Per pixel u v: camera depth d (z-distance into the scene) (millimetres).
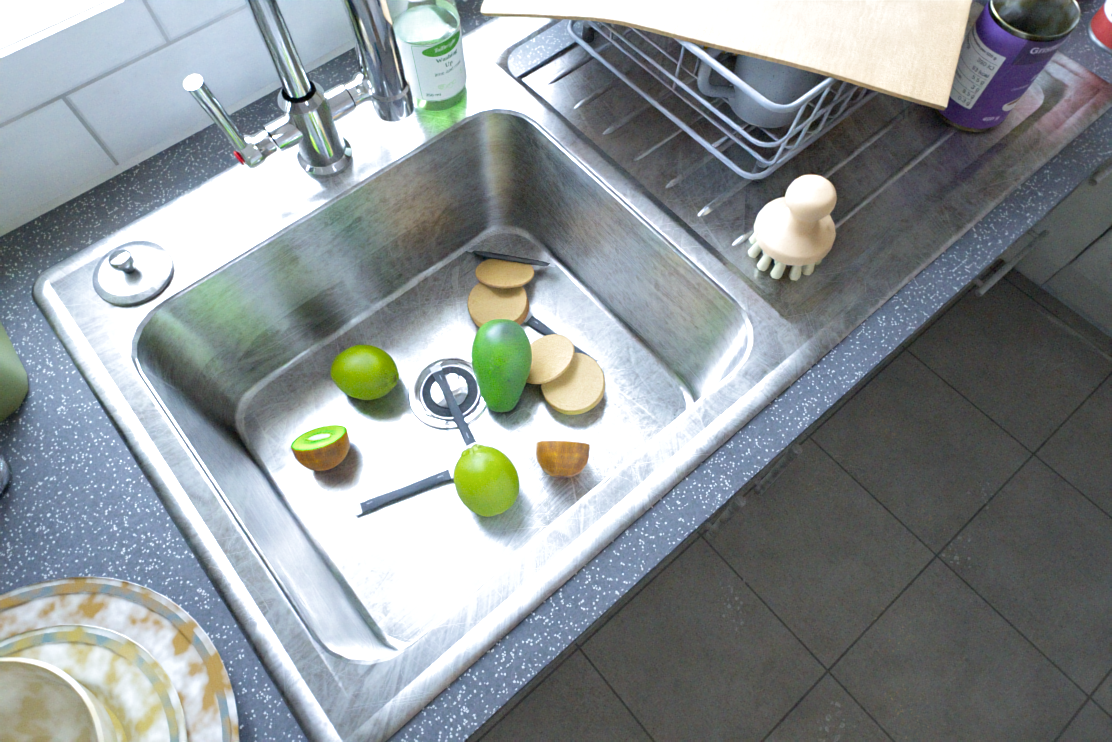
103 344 613
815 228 612
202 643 489
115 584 508
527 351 735
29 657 489
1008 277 1714
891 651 1354
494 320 738
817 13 618
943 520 1461
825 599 1395
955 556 1430
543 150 737
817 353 604
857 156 707
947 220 665
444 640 508
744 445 573
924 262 644
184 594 525
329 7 724
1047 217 1499
